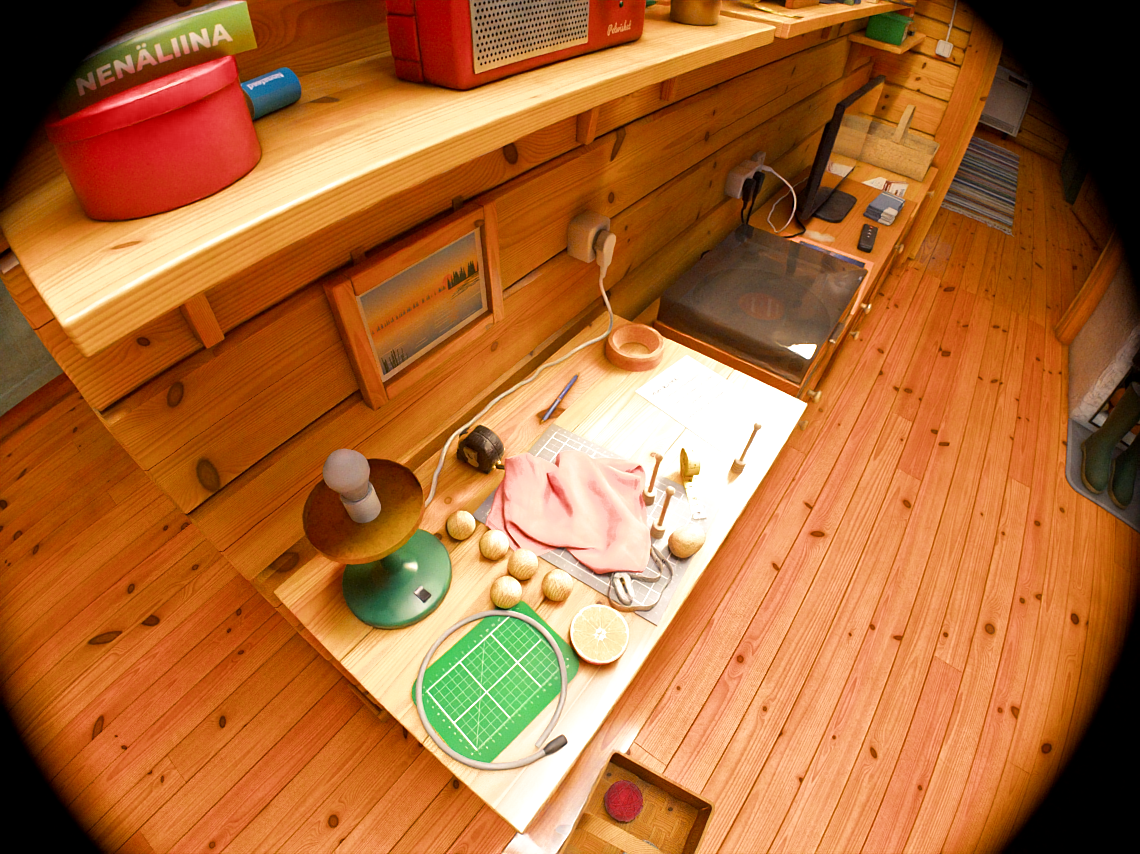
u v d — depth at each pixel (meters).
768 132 1.424
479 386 0.889
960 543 1.557
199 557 1.512
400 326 0.663
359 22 0.433
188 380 0.478
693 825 1.085
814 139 1.863
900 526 1.600
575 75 0.401
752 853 1.057
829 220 1.594
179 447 0.502
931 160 1.987
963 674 1.294
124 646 1.324
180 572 1.477
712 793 1.140
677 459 0.838
